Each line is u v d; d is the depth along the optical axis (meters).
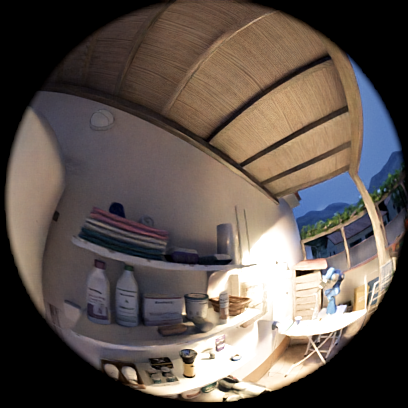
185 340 0.175
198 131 1.084
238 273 0.675
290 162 1.251
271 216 1.541
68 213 0.267
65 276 0.157
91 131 0.434
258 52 0.324
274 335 0.579
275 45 0.220
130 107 0.646
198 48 0.359
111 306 0.233
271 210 1.641
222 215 0.871
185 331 0.228
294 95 0.547
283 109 0.704
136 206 0.507
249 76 0.529
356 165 0.620
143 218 0.362
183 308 0.408
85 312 0.115
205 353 0.268
